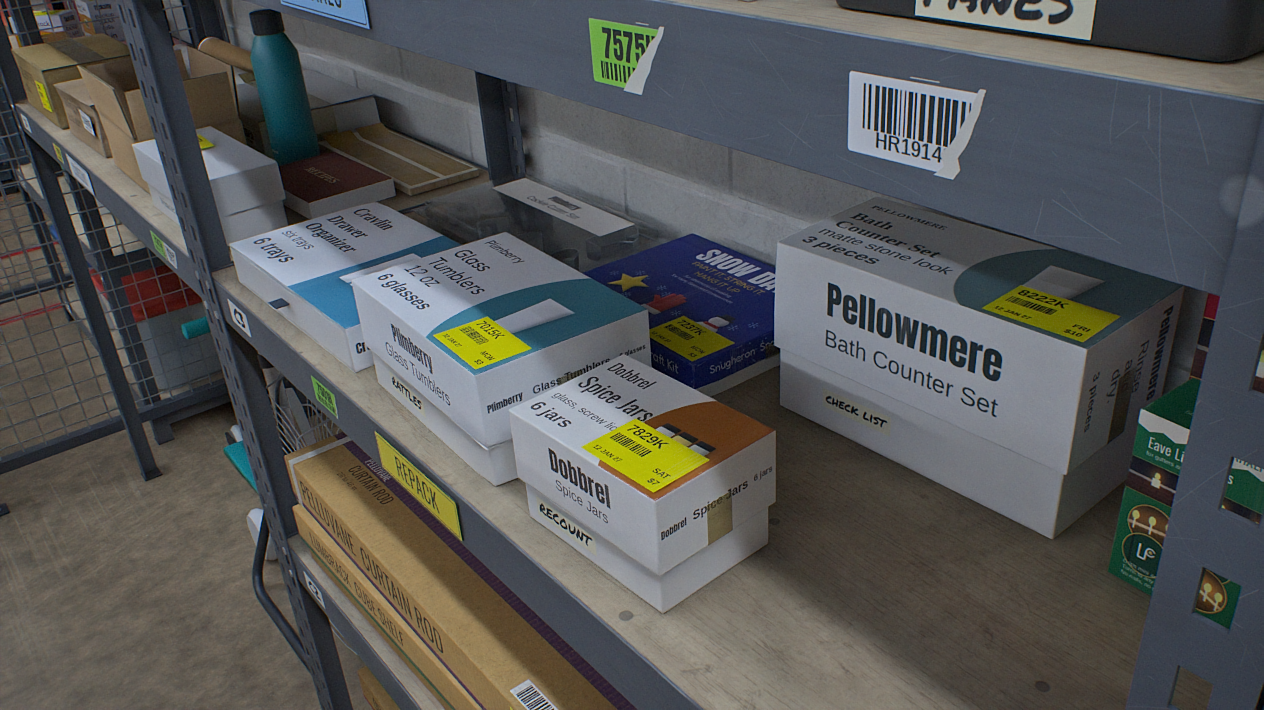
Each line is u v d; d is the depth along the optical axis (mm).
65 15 2485
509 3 539
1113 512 789
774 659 680
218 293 1284
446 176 1536
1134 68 314
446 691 1155
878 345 826
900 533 783
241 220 1377
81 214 2430
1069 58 329
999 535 774
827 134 396
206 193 1272
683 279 1099
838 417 897
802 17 407
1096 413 730
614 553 745
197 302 2728
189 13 2389
